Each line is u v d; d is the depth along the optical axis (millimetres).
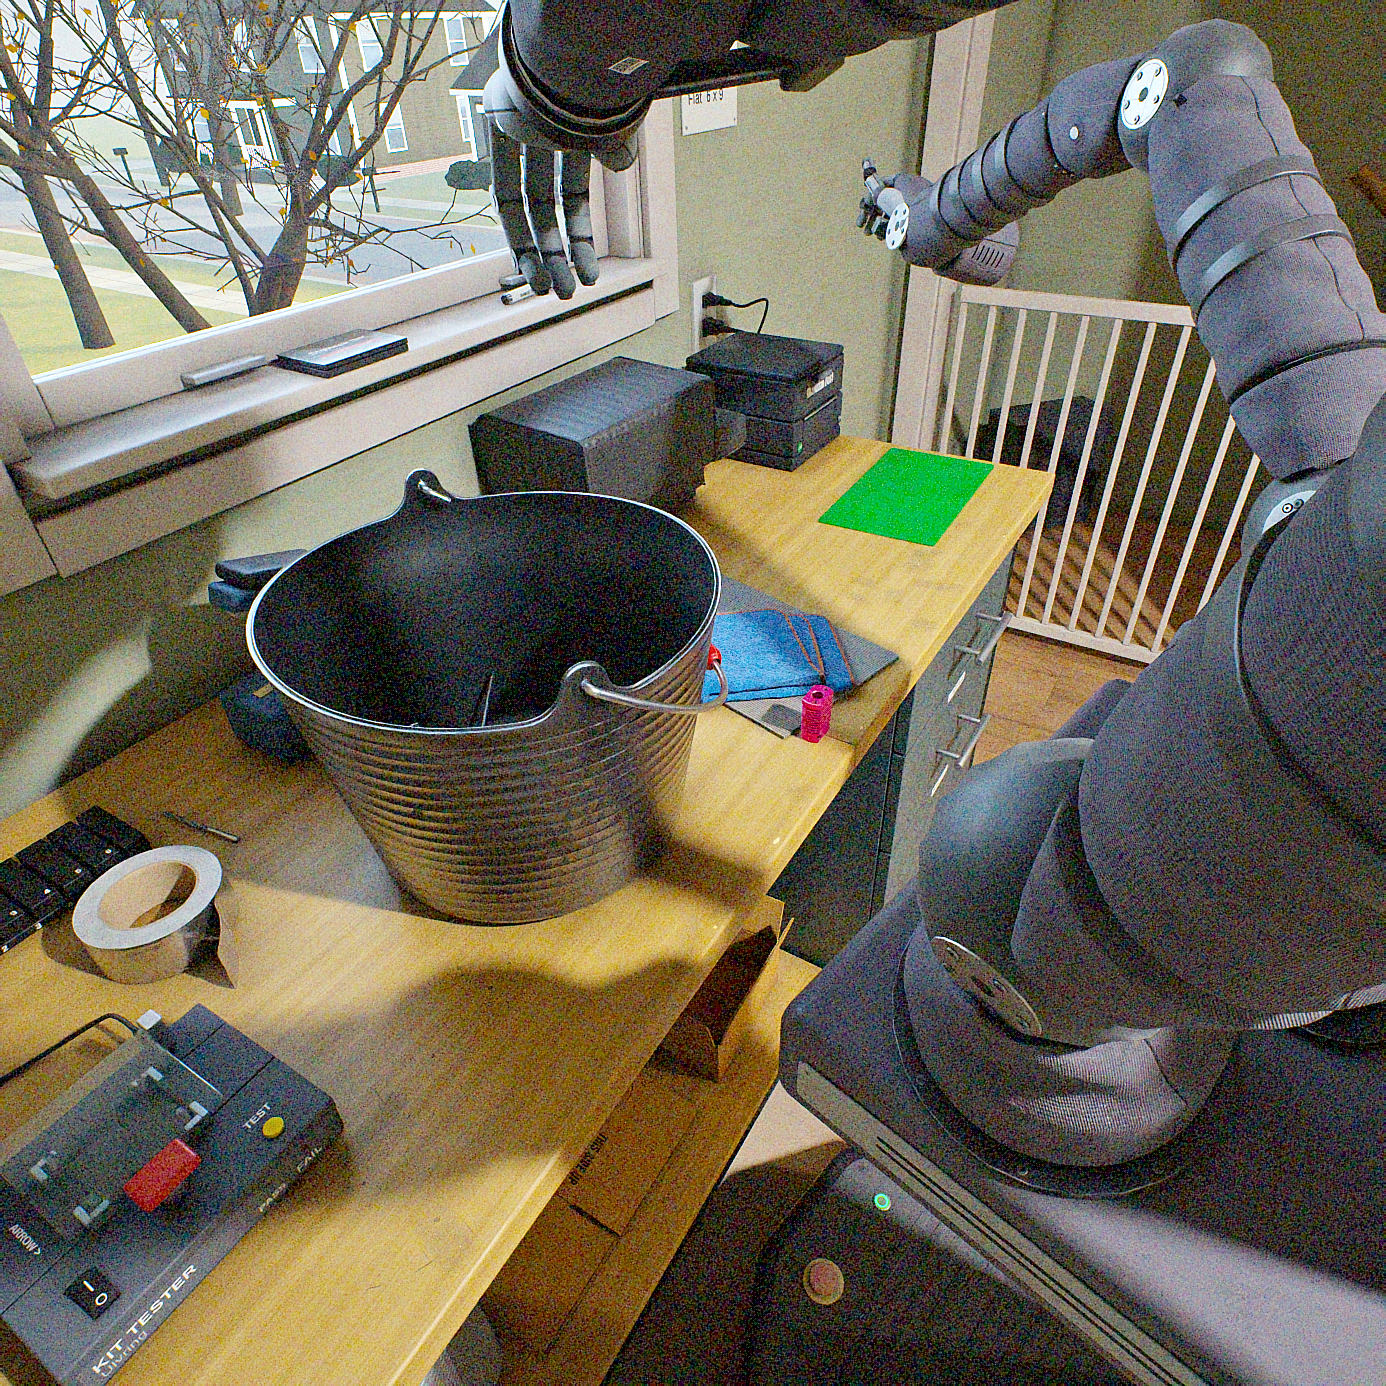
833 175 1778
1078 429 2961
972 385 3057
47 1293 461
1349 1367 373
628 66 323
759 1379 994
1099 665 2491
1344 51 2361
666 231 1352
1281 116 614
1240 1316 387
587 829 620
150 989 651
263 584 773
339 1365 466
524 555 808
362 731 530
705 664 656
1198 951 220
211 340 883
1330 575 153
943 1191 464
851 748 846
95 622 830
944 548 1158
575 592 818
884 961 533
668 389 1145
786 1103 1507
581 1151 577
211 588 770
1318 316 562
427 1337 476
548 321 1216
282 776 833
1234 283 598
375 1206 528
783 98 1545
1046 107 771
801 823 772
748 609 1042
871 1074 479
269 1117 531
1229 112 617
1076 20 2606
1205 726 188
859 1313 1040
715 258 1512
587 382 1168
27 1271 469
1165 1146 422
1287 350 568
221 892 676
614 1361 1075
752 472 1368
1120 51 2590
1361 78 2370
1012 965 314
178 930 644
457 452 1145
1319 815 162
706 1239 1344
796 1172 1418
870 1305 1047
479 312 1101
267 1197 516
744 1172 1419
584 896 675
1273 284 581
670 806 698
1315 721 158
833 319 1973
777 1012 1418
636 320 1353
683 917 691
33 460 745
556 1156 549
